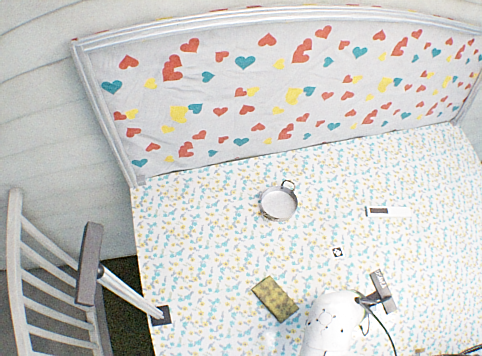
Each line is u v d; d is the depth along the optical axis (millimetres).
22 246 1014
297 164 1176
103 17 650
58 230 1430
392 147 1228
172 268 964
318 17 695
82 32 662
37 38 624
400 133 1270
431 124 1392
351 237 1022
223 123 1005
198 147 1068
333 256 987
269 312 894
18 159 952
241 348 834
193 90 854
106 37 614
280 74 882
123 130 912
